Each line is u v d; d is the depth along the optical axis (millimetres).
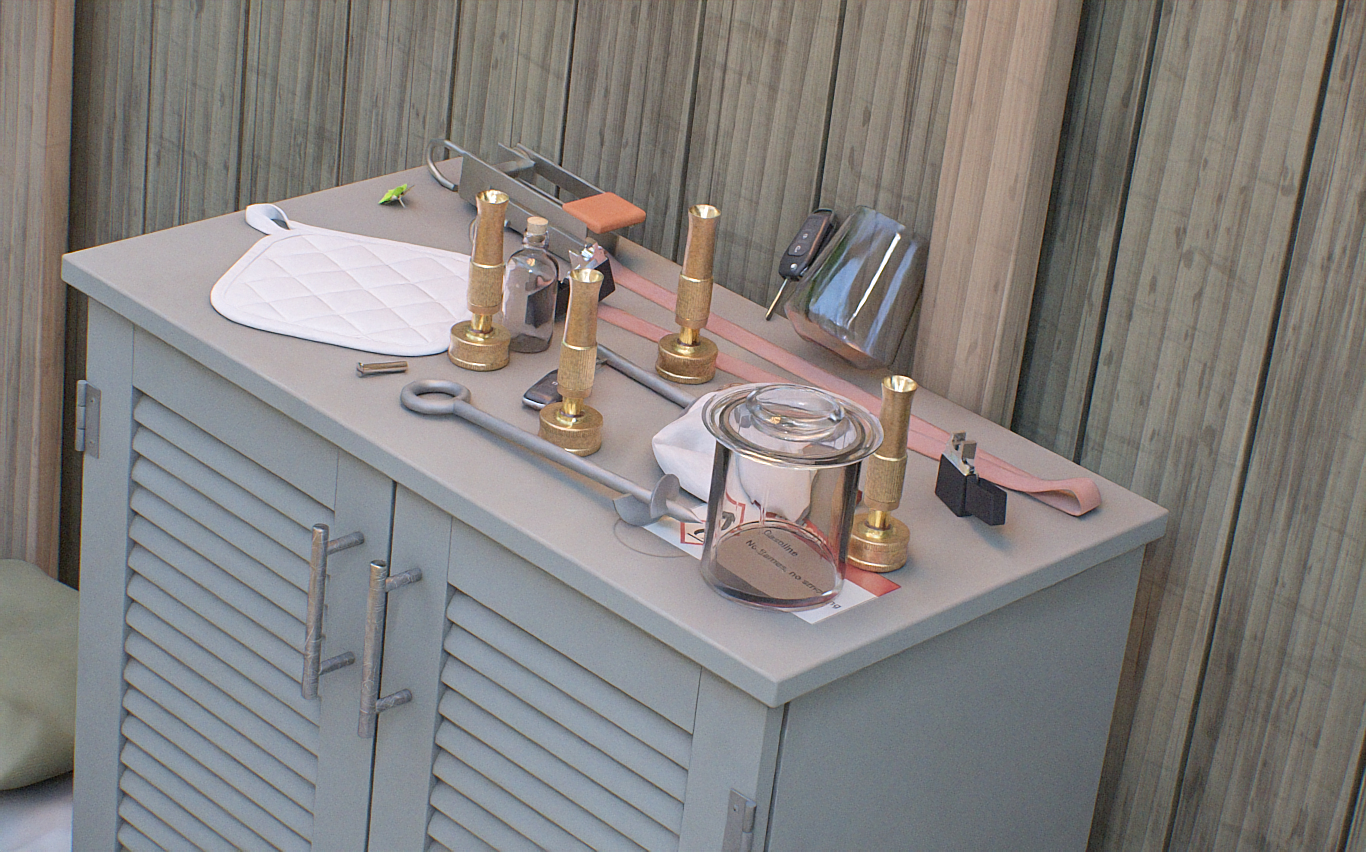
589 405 2339
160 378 2445
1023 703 2278
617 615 2131
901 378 2131
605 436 2297
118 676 2589
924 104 2451
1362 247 2198
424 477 2218
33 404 3337
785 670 2026
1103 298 2372
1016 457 2343
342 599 2346
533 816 2261
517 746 2251
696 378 2389
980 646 2205
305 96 2989
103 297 2446
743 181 2607
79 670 2629
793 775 2097
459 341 2364
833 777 2134
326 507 2352
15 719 2908
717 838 2114
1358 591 2270
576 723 2194
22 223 3269
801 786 2109
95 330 2492
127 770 2630
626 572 2118
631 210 2555
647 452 2281
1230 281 2285
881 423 2126
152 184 3196
